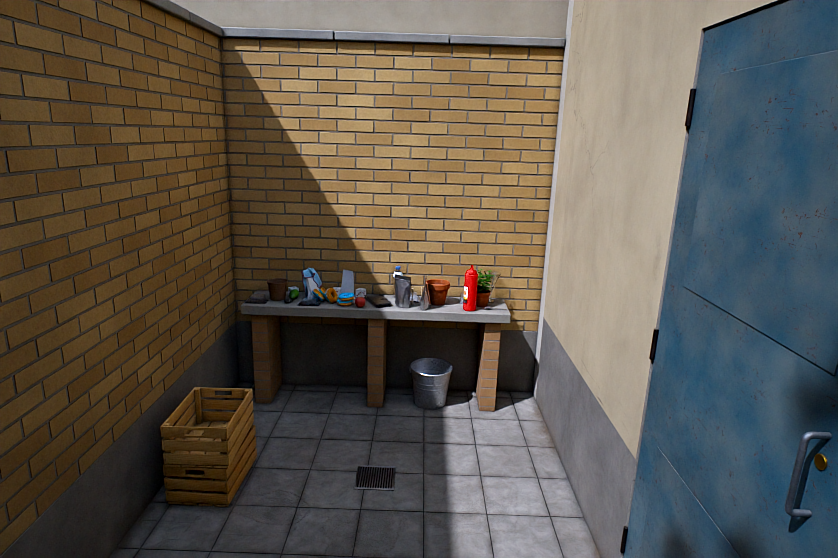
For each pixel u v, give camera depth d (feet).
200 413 9.392
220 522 8.157
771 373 4.161
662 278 6.041
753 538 4.313
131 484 7.958
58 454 6.322
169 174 8.845
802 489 3.789
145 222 8.109
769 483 4.142
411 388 12.622
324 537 7.922
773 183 4.199
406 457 9.935
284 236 11.784
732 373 4.675
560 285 10.407
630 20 7.263
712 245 5.047
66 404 6.419
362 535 7.986
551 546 7.890
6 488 5.520
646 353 6.396
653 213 6.334
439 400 11.663
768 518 4.140
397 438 10.544
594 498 8.051
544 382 11.440
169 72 8.704
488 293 11.305
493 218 11.604
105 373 7.209
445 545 7.844
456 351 12.397
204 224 10.322
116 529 7.596
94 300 6.903
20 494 5.720
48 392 6.101
